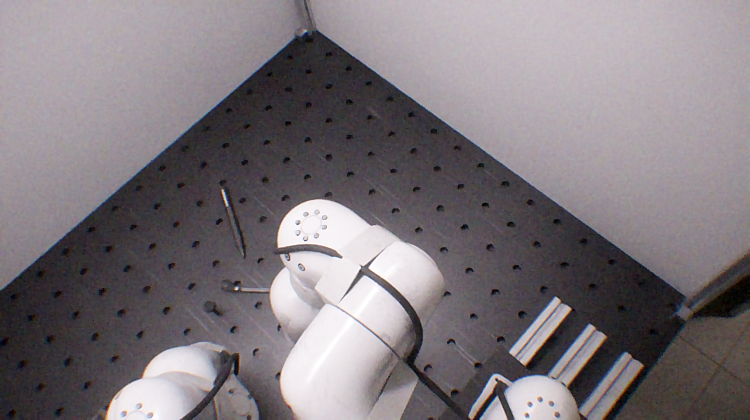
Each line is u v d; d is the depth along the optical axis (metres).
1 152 0.853
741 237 0.733
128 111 0.981
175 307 0.977
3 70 0.782
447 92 0.994
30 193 0.934
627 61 0.658
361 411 0.493
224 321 0.962
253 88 1.142
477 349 0.915
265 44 1.129
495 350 0.878
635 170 0.787
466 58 0.880
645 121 0.706
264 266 0.995
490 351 0.913
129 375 0.938
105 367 0.946
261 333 0.950
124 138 1.010
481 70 0.875
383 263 0.520
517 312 0.934
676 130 0.680
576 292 0.939
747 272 0.739
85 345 0.963
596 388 0.853
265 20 1.090
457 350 0.917
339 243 0.534
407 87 1.085
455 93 0.977
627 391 0.875
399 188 1.034
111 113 0.957
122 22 0.871
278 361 0.930
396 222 1.009
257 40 1.107
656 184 0.776
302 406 0.489
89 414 0.918
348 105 1.110
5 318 0.991
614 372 0.858
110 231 1.041
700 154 0.681
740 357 1.676
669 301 0.923
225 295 0.979
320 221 0.549
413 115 1.102
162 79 0.993
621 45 0.647
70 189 0.990
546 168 0.944
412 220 1.009
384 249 0.528
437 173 1.041
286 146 1.085
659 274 0.932
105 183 1.040
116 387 0.932
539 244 0.984
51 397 0.933
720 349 1.689
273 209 1.036
